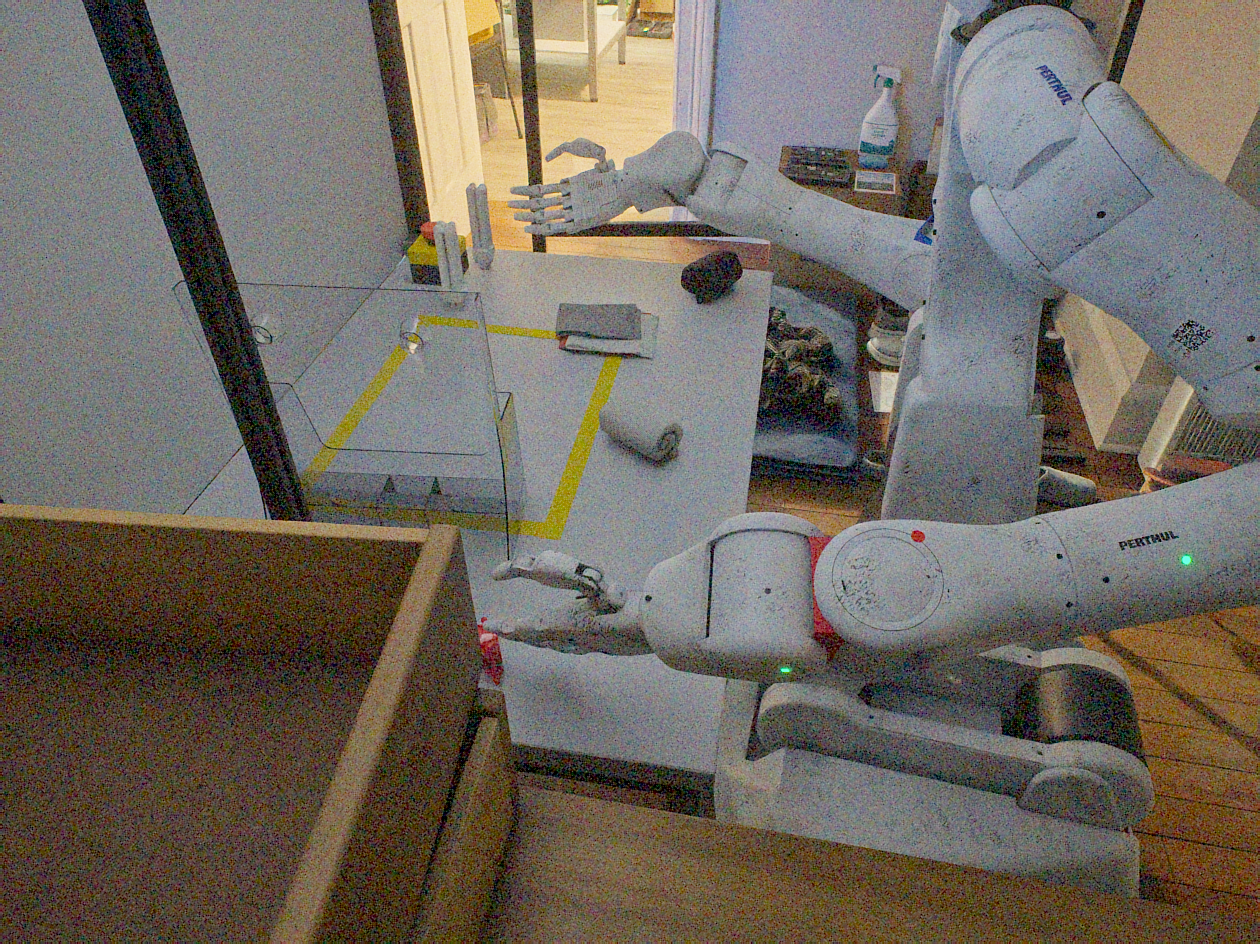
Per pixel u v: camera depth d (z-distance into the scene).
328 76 1.119
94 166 0.761
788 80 3.024
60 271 0.737
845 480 2.252
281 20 1.007
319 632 0.547
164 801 0.486
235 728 0.521
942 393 0.842
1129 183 0.521
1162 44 2.400
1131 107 0.517
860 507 2.197
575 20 4.702
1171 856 1.510
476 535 0.907
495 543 0.899
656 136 4.312
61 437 0.757
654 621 0.589
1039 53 0.576
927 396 0.848
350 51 1.167
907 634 0.508
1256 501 0.523
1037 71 0.562
